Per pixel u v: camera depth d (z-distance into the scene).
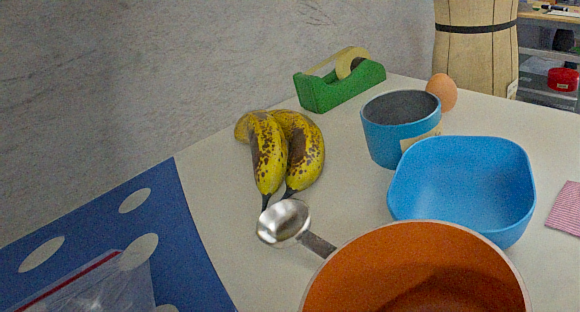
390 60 0.587
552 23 1.013
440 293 0.130
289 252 0.141
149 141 0.168
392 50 0.586
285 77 0.359
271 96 0.340
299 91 0.323
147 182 0.142
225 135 0.253
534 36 1.657
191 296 0.081
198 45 0.221
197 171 0.185
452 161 0.228
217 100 0.257
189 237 0.117
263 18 0.304
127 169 0.138
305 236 0.144
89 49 0.095
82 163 0.089
